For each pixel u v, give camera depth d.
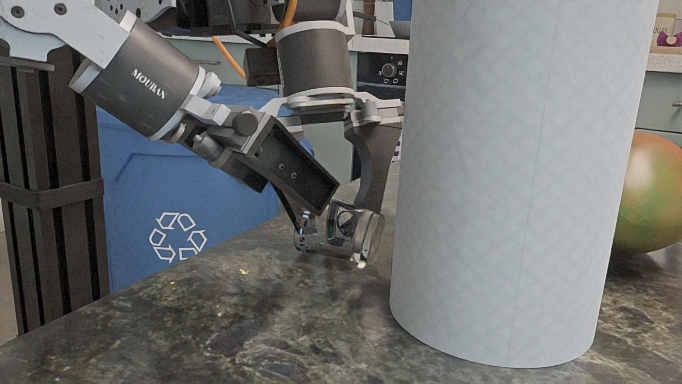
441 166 0.283
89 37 0.290
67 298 0.510
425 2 0.280
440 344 0.303
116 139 1.379
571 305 0.288
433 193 0.290
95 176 0.504
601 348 0.315
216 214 1.456
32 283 0.497
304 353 0.296
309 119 0.432
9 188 0.479
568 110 0.255
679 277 0.415
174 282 0.370
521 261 0.275
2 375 0.267
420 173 0.296
